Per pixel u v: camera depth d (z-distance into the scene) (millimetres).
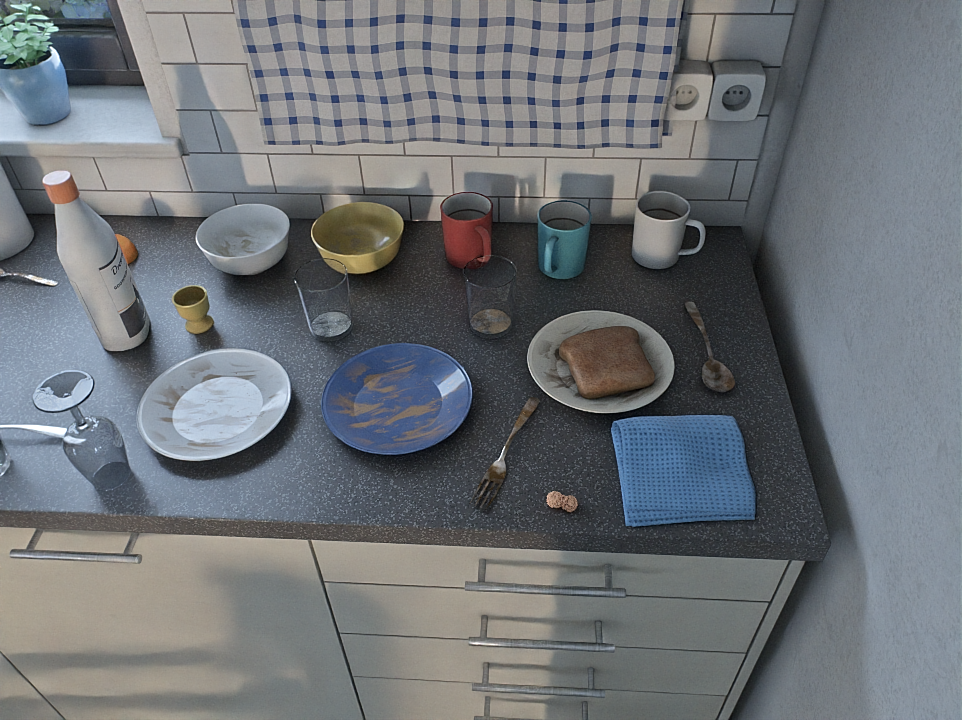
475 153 1285
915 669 794
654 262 1262
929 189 793
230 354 1133
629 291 1238
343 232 1322
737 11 1106
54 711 1504
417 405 1074
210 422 1061
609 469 997
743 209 1327
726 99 1168
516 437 1037
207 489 990
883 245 894
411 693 1346
